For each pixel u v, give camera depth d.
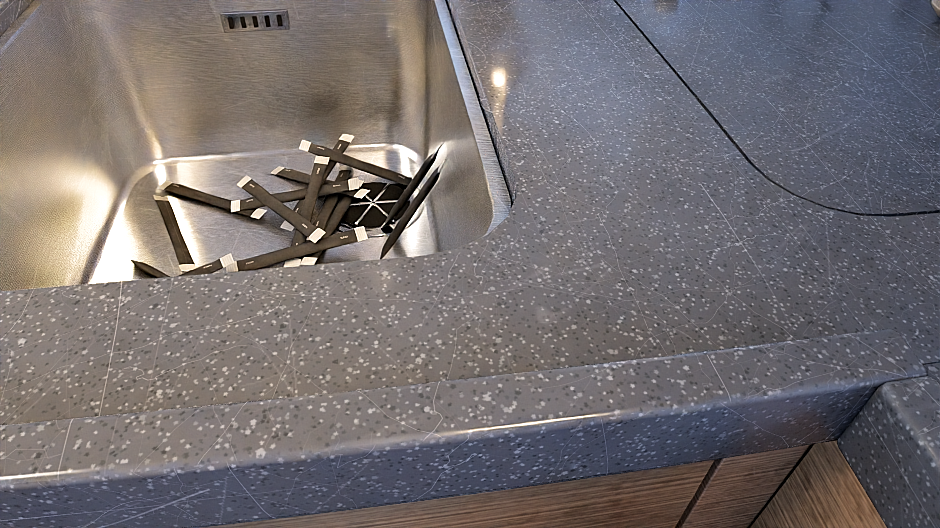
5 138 0.387
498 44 0.378
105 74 0.520
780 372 0.186
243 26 0.524
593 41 0.385
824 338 0.196
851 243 0.253
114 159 0.546
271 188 0.568
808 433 0.200
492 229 0.272
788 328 0.218
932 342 0.215
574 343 0.211
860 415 0.194
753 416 0.186
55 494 0.158
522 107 0.324
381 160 0.605
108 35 0.508
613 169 0.286
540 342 0.211
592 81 0.347
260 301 0.221
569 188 0.274
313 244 0.497
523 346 0.210
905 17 0.442
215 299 0.221
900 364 0.189
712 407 0.178
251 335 0.209
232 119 0.579
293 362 0.202
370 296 0.224
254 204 0.533
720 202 0.270
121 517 0.170
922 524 0.171
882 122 0.328
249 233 0.523
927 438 0.170
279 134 0.597
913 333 0.218
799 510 0.247
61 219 0.447
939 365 0.208
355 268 0.234
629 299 0.227
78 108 0.488
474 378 0.182
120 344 0.205
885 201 0.277
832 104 0.341
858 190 0.282
